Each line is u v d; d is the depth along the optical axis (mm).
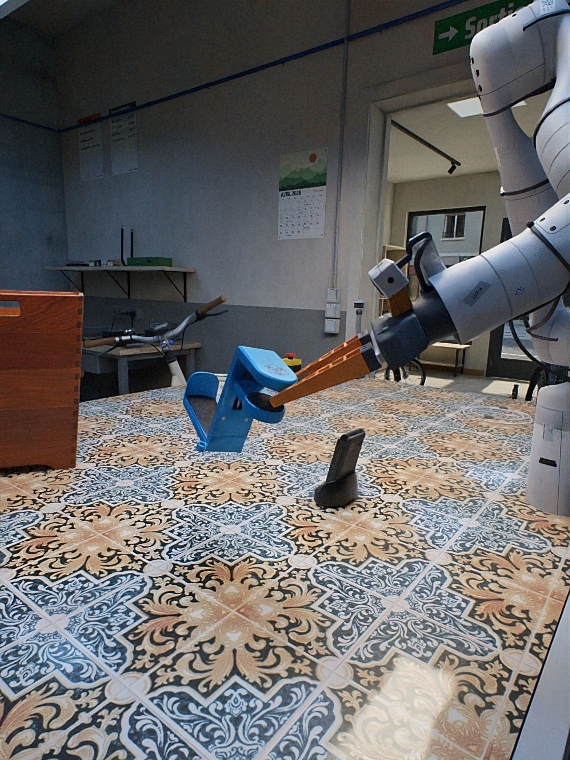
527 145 652
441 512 801
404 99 2168
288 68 2462
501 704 435
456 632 522
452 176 7518
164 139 3077
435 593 587
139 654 479
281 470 963
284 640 501
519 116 4975
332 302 2470
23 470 932
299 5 2383
